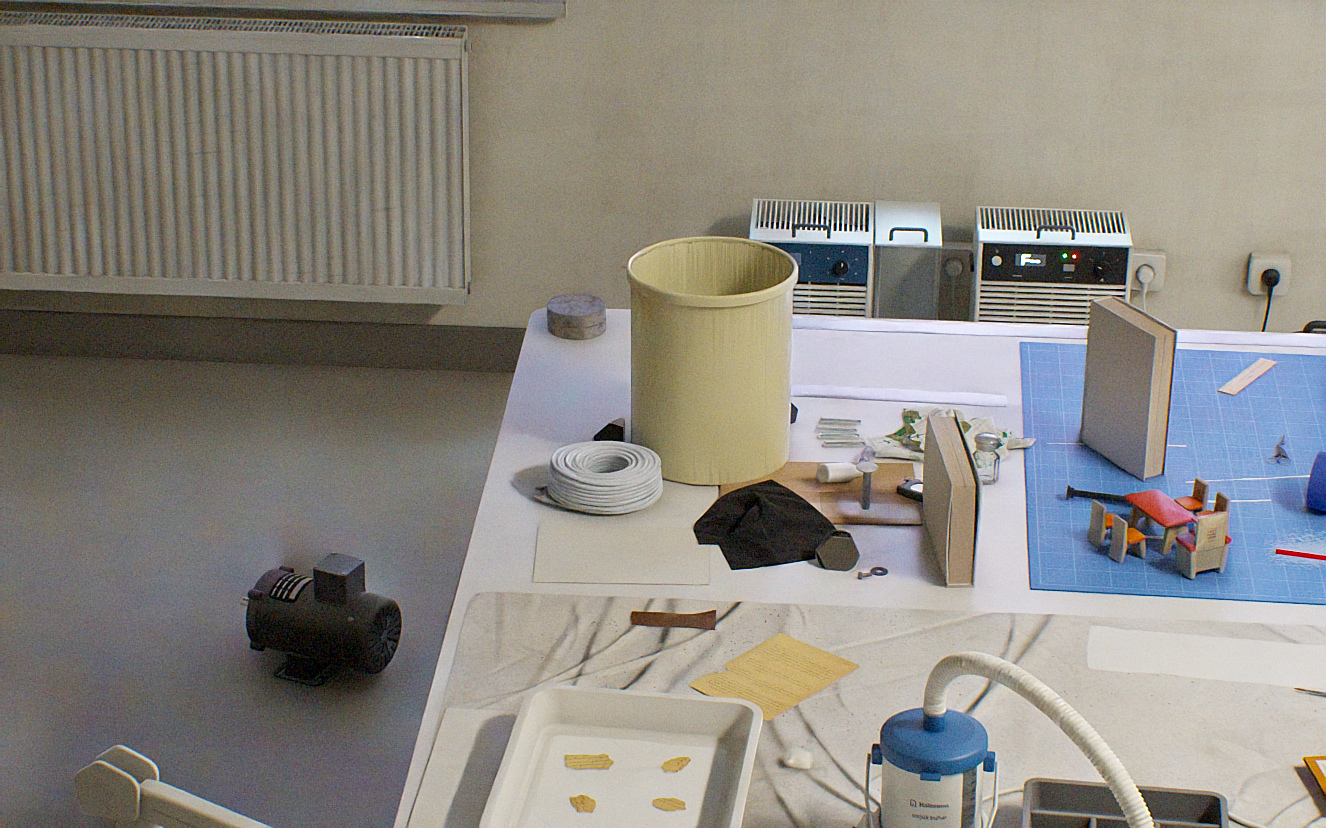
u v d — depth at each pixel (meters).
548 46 6.616
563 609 4.281
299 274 6.737
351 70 6.541
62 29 6.542
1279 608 4.307
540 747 3.923
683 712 3.945
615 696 3.953
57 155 6.660
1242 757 3.930
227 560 6.048
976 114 6.611
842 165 6.679
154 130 6.627
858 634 4.222
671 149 6.691
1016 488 4.653
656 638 4.206
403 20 6.615
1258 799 3.839
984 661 3.508
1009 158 6.646
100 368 6.905
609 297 6.842
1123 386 4.668
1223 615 4.286
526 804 3.799
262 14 6.632
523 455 4.743
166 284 6.764
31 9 6.663
